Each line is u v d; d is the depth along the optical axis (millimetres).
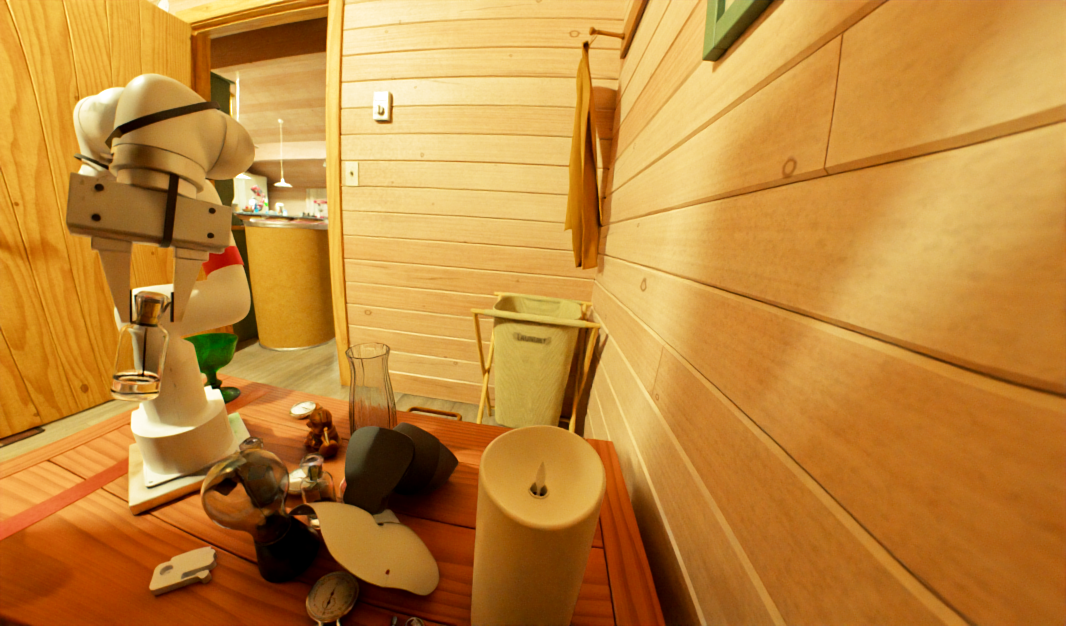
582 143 959
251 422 524
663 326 509
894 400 141
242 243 1930
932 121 128
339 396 1472
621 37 922
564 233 1260
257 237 1739
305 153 7042
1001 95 102
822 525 170
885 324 153
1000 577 89
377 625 249
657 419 485
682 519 356
